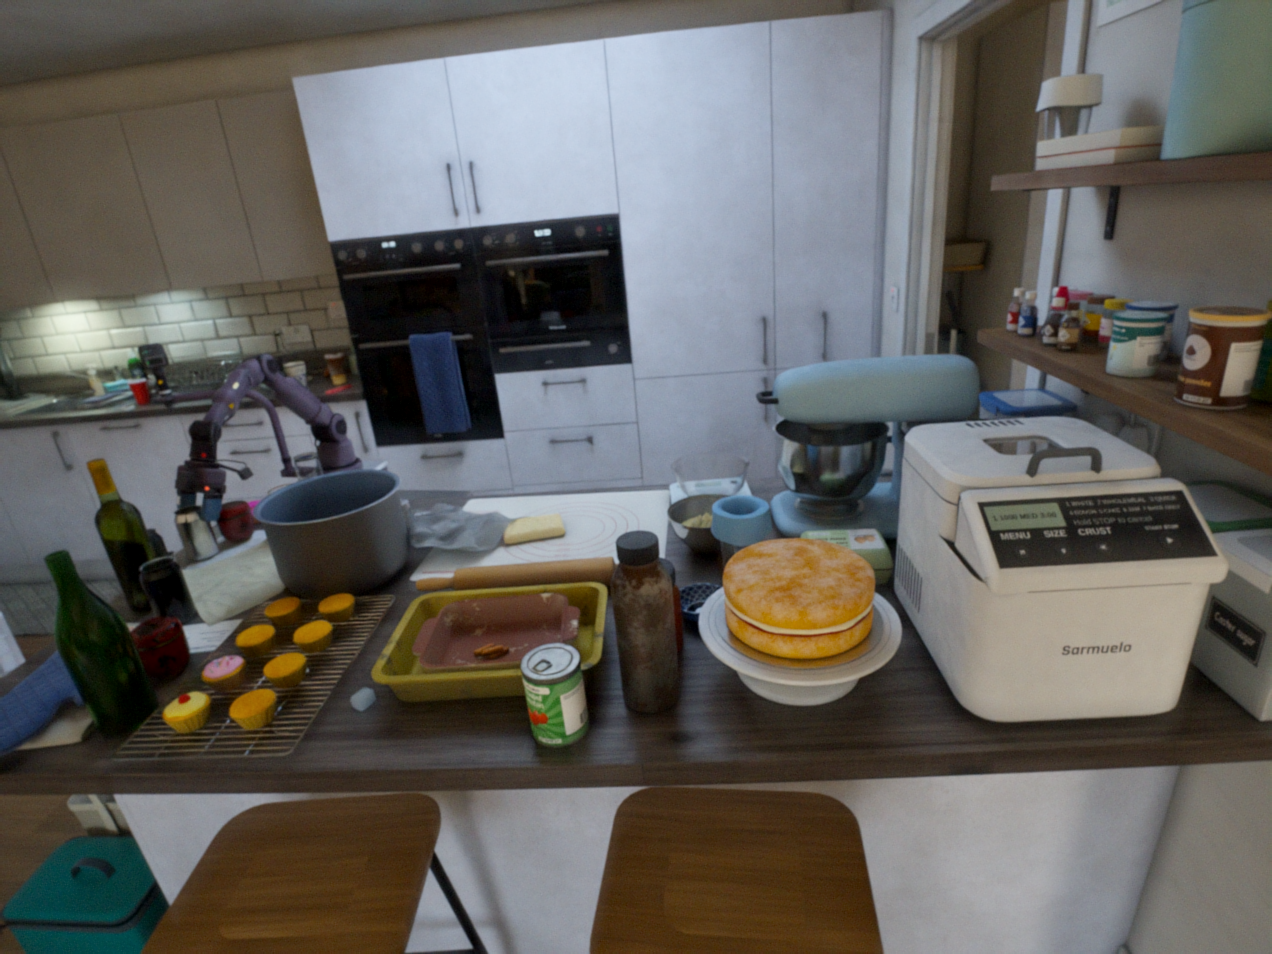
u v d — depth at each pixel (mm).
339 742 921
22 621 3185
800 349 2849
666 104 2529
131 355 3463
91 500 3289
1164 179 850
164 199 2942
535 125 2578
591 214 2689
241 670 1028
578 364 2918
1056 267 1457
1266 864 985
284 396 1800
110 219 2984
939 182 2289
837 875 950
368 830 1096
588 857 1315
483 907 1386
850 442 1442
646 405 2973
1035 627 774
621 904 939
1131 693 802
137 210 2964
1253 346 813
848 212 2640
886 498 1411
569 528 1492
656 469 3084
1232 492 959
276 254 3010
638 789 1242
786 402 1281
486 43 2998
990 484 834
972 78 2956
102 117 2825
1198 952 1135
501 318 2859
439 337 2832
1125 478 821
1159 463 1183
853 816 1040
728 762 832
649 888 958
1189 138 803
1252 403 861
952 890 1304
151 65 3088
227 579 1403
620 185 2644
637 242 2721
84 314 3548
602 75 2503
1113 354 1024
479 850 1323
